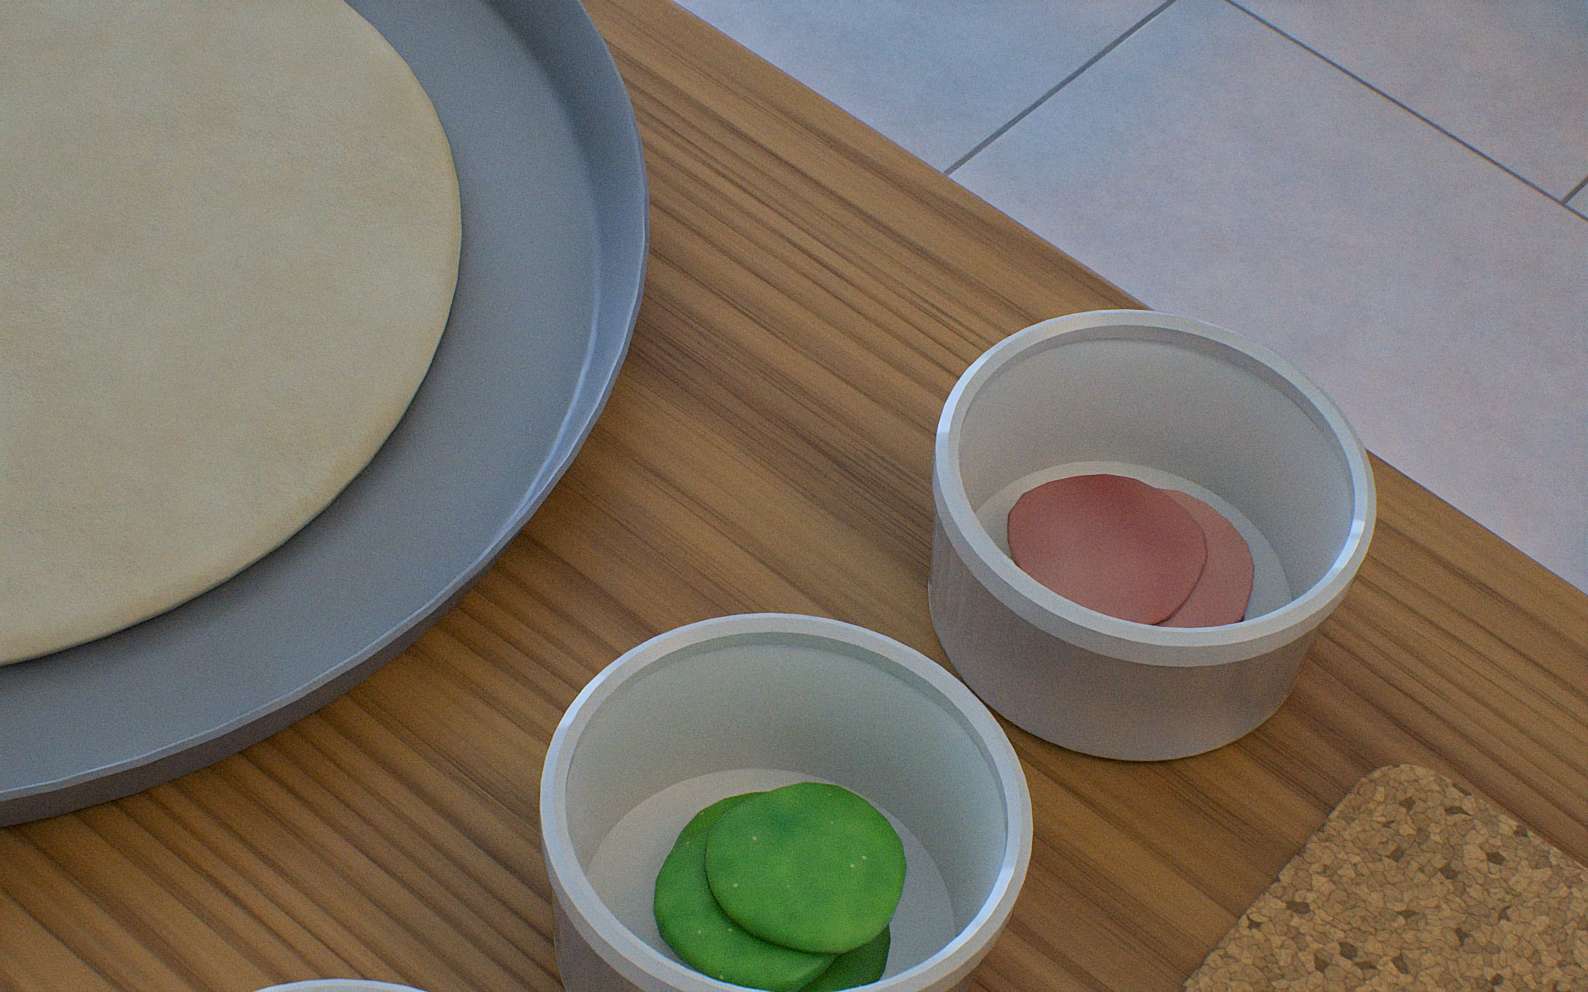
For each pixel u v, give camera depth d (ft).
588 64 2.516
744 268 2.469
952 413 2.183
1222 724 2.185
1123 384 2.296
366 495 2.278
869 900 2.008
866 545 2.306
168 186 2.412
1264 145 7.037
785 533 2.306
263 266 2.369
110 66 2.489
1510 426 6.572
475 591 2.245
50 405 2.264
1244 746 2.224
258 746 2.144
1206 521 2.283
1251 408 2.274
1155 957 2.107
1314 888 2.139
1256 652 2.105
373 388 2.304
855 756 2.120
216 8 2.544
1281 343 6.656
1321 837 2.166
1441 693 2.270
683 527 2.300
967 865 2.059
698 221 2.496
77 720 2.131
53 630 2.143
